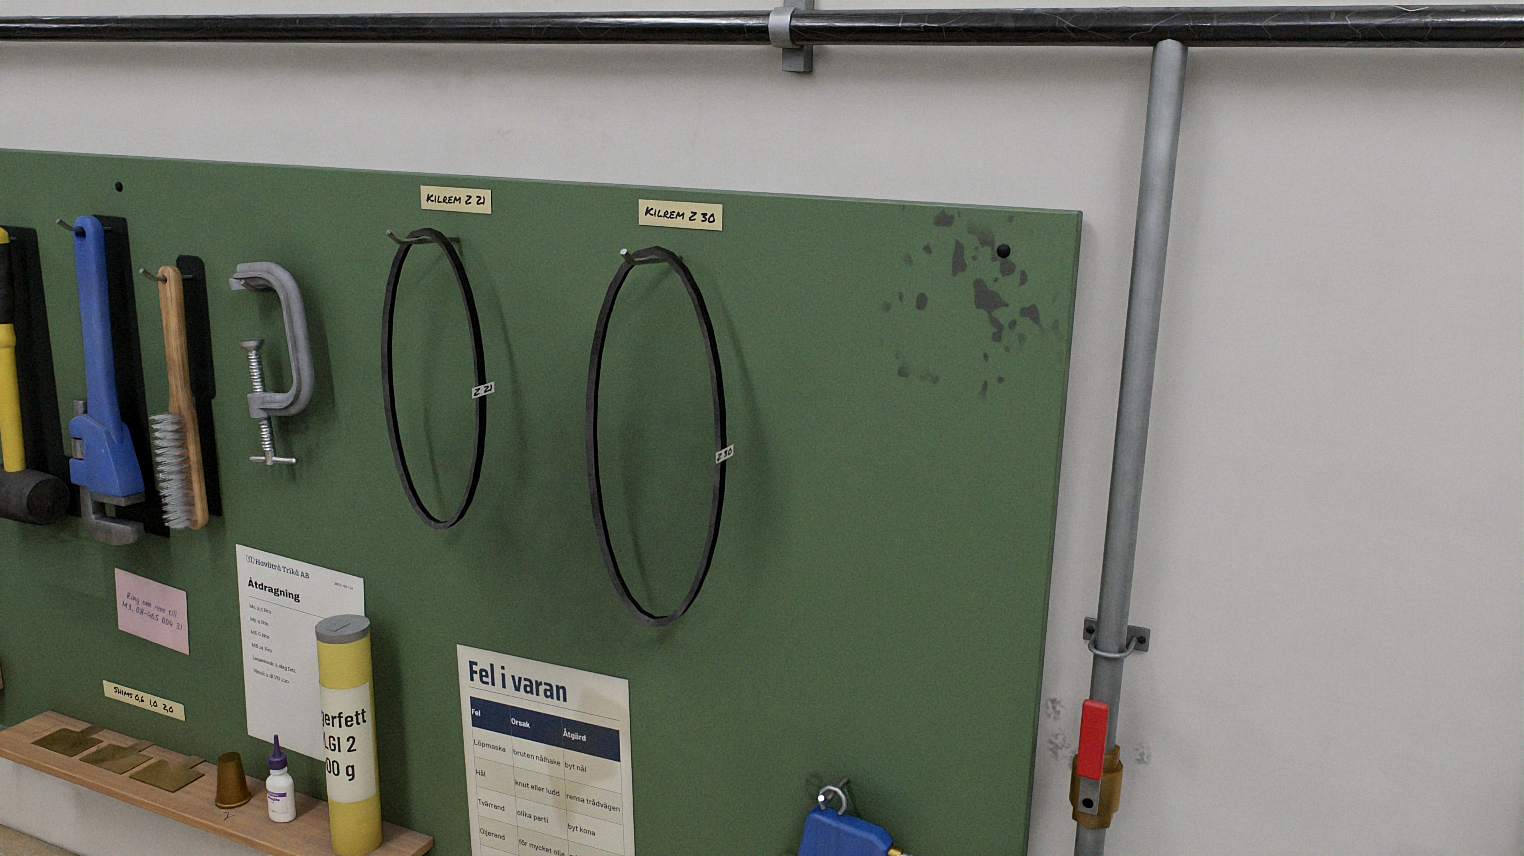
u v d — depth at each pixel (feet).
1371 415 2.652
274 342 3.870
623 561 3.481
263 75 3.757
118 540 4.171
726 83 3.118
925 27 2.737
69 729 4.665
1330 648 2.795
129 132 4.053
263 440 3.850
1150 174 2.616
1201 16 2.501
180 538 4.265
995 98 2.843
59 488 4.383
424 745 3.981
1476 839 2.752
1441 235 2.523
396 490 3.789
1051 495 2.909
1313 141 2.584
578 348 3.387
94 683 4.657
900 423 3.031
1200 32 2.507
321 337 3.781
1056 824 3.181
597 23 3.082
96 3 3.989
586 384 3.402
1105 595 2.863
